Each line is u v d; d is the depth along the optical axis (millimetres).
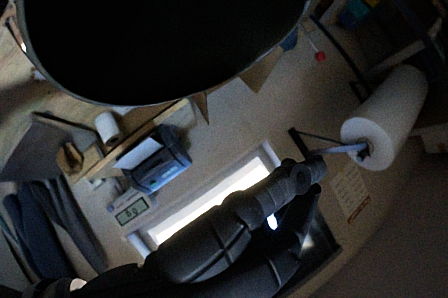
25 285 472
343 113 731
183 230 53
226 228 51
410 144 764
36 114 286
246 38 215
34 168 367
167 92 179
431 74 356
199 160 678
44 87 253
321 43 752
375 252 593
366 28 782
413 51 364
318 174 72
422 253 358
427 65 354
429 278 255
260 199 60
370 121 329
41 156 362
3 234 541
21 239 457
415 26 290
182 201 758
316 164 73
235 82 705
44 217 568
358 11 510
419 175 679
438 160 585
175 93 186
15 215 447
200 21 216
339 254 627
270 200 60
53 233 609
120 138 574
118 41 154
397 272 403
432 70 342
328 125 721
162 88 176
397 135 293
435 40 355
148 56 180
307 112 717
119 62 143
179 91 190
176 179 669
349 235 698
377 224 713
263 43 210
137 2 178
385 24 836
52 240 543
